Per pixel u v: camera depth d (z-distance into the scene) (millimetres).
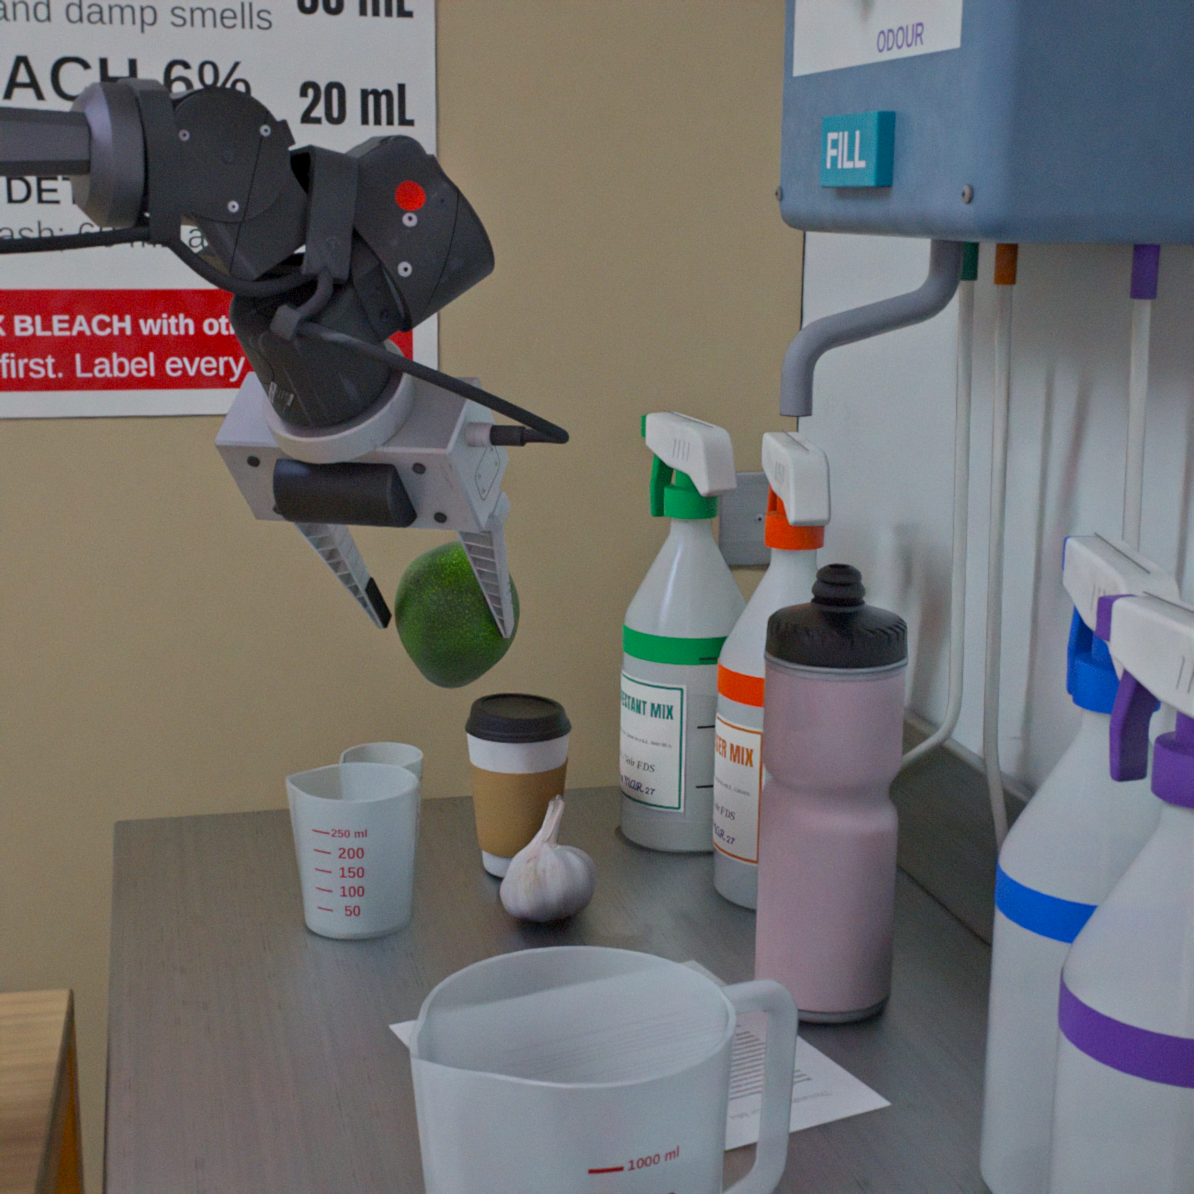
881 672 886
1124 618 636
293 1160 791
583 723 1336
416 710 1302
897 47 810
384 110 1204
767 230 1289
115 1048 892
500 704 1120
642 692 1151
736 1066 880
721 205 1277
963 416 989
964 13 745
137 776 1261
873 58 836
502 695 1134
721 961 1002
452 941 1025
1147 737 656
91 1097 1304
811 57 912
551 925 1049
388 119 1206
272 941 1022
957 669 1022
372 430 771
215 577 1245
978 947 1025
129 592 1232
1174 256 839
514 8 1212
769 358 1310
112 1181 772
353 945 1018
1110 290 895
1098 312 907
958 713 1032
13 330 1176
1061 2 725
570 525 1300
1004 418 946
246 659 1263
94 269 1180
